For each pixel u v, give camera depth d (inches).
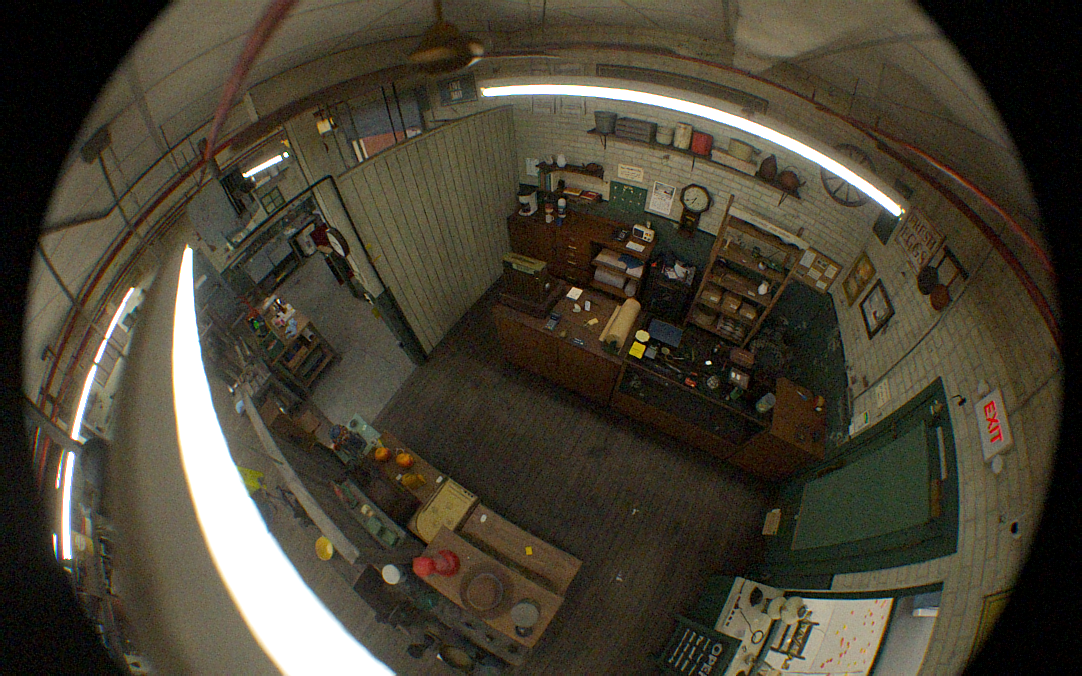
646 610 77.53
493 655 50.92
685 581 81.75
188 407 5.73
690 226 116.20
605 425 118.85
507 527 71.08
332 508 46.10
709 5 21.06
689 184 101.62
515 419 122.24
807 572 48.25
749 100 59.54
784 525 73.16
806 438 72.47
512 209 151.47
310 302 177.14
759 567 72.15
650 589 81.92
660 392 106.32
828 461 65.32
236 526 4.05
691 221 114.01
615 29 60.03
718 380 80.75
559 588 61.50
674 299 130.94
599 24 60.11
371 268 90.87
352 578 60.58
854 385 64.04
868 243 63.74
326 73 37.99
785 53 13.82
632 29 57.57
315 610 72.40
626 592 82.30
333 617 72.28
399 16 27.59
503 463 112.04
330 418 124.53
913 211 33.40
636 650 68.85
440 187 101.80
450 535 52.78
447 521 71.62
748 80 53.69
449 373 136.21
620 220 134.88
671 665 55.02
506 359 135.97
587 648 71.20
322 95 13.03
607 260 144.10
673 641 63.47
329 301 174.70
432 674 63.88
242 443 32.26
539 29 69.32
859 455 50.96
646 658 66.38
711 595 71.29
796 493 75.88
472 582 44.47
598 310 105.36
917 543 17.63
